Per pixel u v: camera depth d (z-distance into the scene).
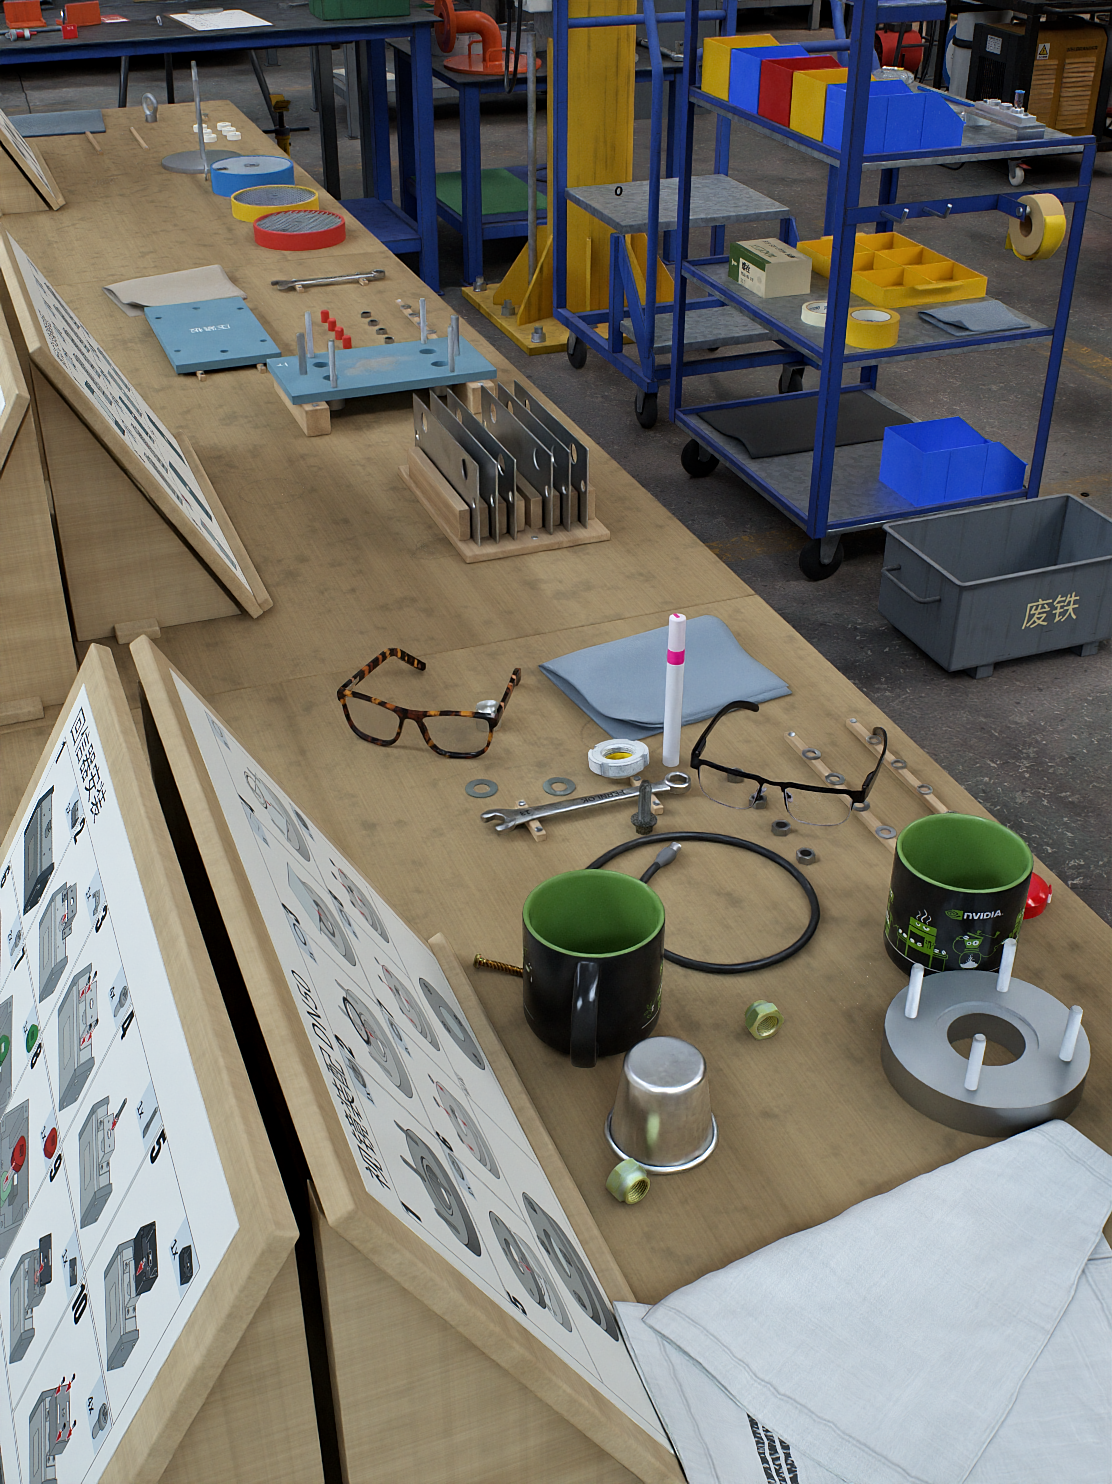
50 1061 0.807
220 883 0.750
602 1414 0.709
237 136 3.320
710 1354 0.856
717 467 3.925
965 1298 0.901
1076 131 6.310
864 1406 0.843
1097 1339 0.882
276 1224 0.579
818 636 3.216
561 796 1.325
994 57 6.162
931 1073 1.023
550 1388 0.682
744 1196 0.970
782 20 9.590
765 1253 0.915
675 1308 0.877
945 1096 1.008
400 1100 0.753
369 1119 0.681
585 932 1.116
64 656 1.422
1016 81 6.097
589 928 1.114
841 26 3.736
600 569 1.671
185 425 2.001
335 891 0.950
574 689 1.465
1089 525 3.216
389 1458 0.700
